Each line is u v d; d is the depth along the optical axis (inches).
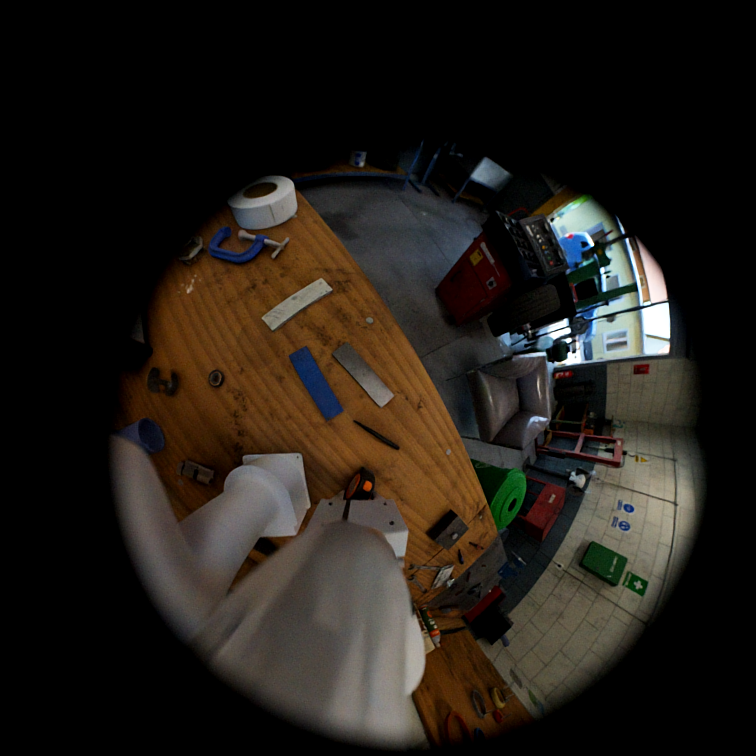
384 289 36.94
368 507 7.41
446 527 15.15
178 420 4.73
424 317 44.54
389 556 2.30
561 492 56.35
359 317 9.19
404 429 12.58
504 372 33.82
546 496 60.75
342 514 6.29
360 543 2.12
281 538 9.66
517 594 46.90
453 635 22.48
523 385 41.95
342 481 11.23
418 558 16.78
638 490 35.19
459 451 15.66
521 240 16.93
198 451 5.88
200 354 4.79
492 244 19.33
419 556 16.76
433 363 49.62
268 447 8.45
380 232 29.50
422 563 17.37
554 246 15.78
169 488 4.49
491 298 31.74
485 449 69.78
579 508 56.42
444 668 11.99
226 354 5.81
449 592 23.39
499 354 63.05
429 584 19.56
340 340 9.10
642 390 41.80
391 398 11.60
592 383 72.44
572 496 63.90
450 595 24.09
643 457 39.86
